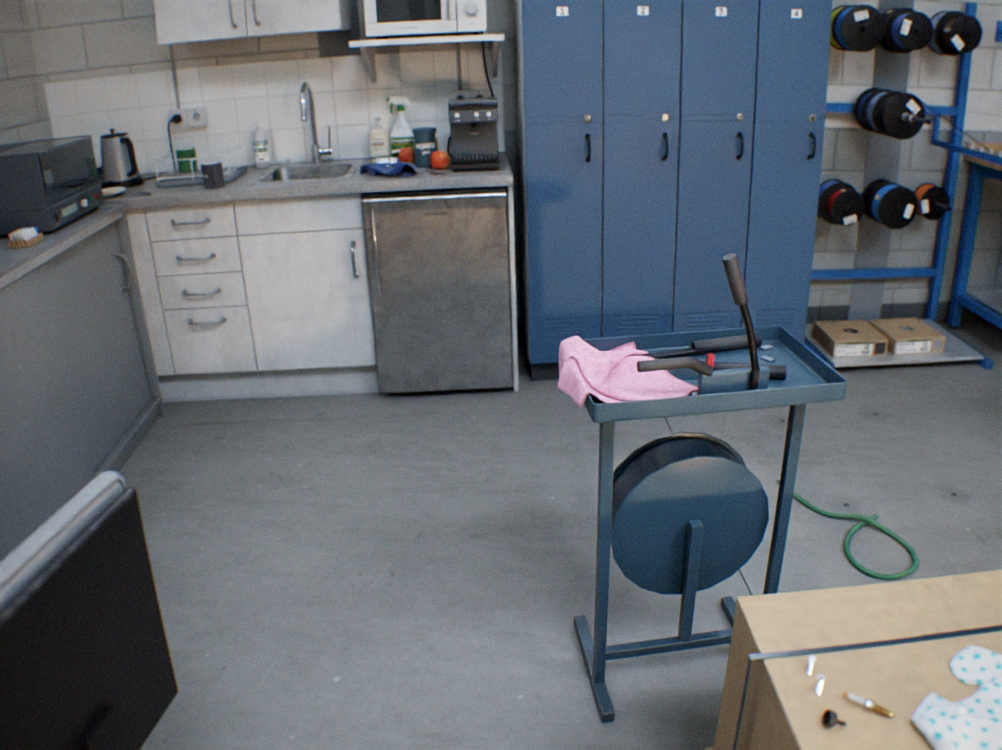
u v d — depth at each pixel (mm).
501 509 2530
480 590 2162
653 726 1696
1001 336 3750
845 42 3122
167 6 2877
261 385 3332
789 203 3127
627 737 1671
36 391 2230
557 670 1871
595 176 3050
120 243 2914
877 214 3444
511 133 3474
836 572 2158
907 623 1201
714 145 3023
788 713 1053
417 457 2852
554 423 3065
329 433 3037
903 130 3168
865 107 3301
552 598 2122
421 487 2664
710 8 2820
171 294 3088
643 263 3196
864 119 3340
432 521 2477
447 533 2416
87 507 974
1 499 2008
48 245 2307
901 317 3914
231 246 3028
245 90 3327
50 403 2309
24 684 822
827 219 3517
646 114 2965
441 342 3187
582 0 2792
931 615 1213
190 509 2556
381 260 3043
